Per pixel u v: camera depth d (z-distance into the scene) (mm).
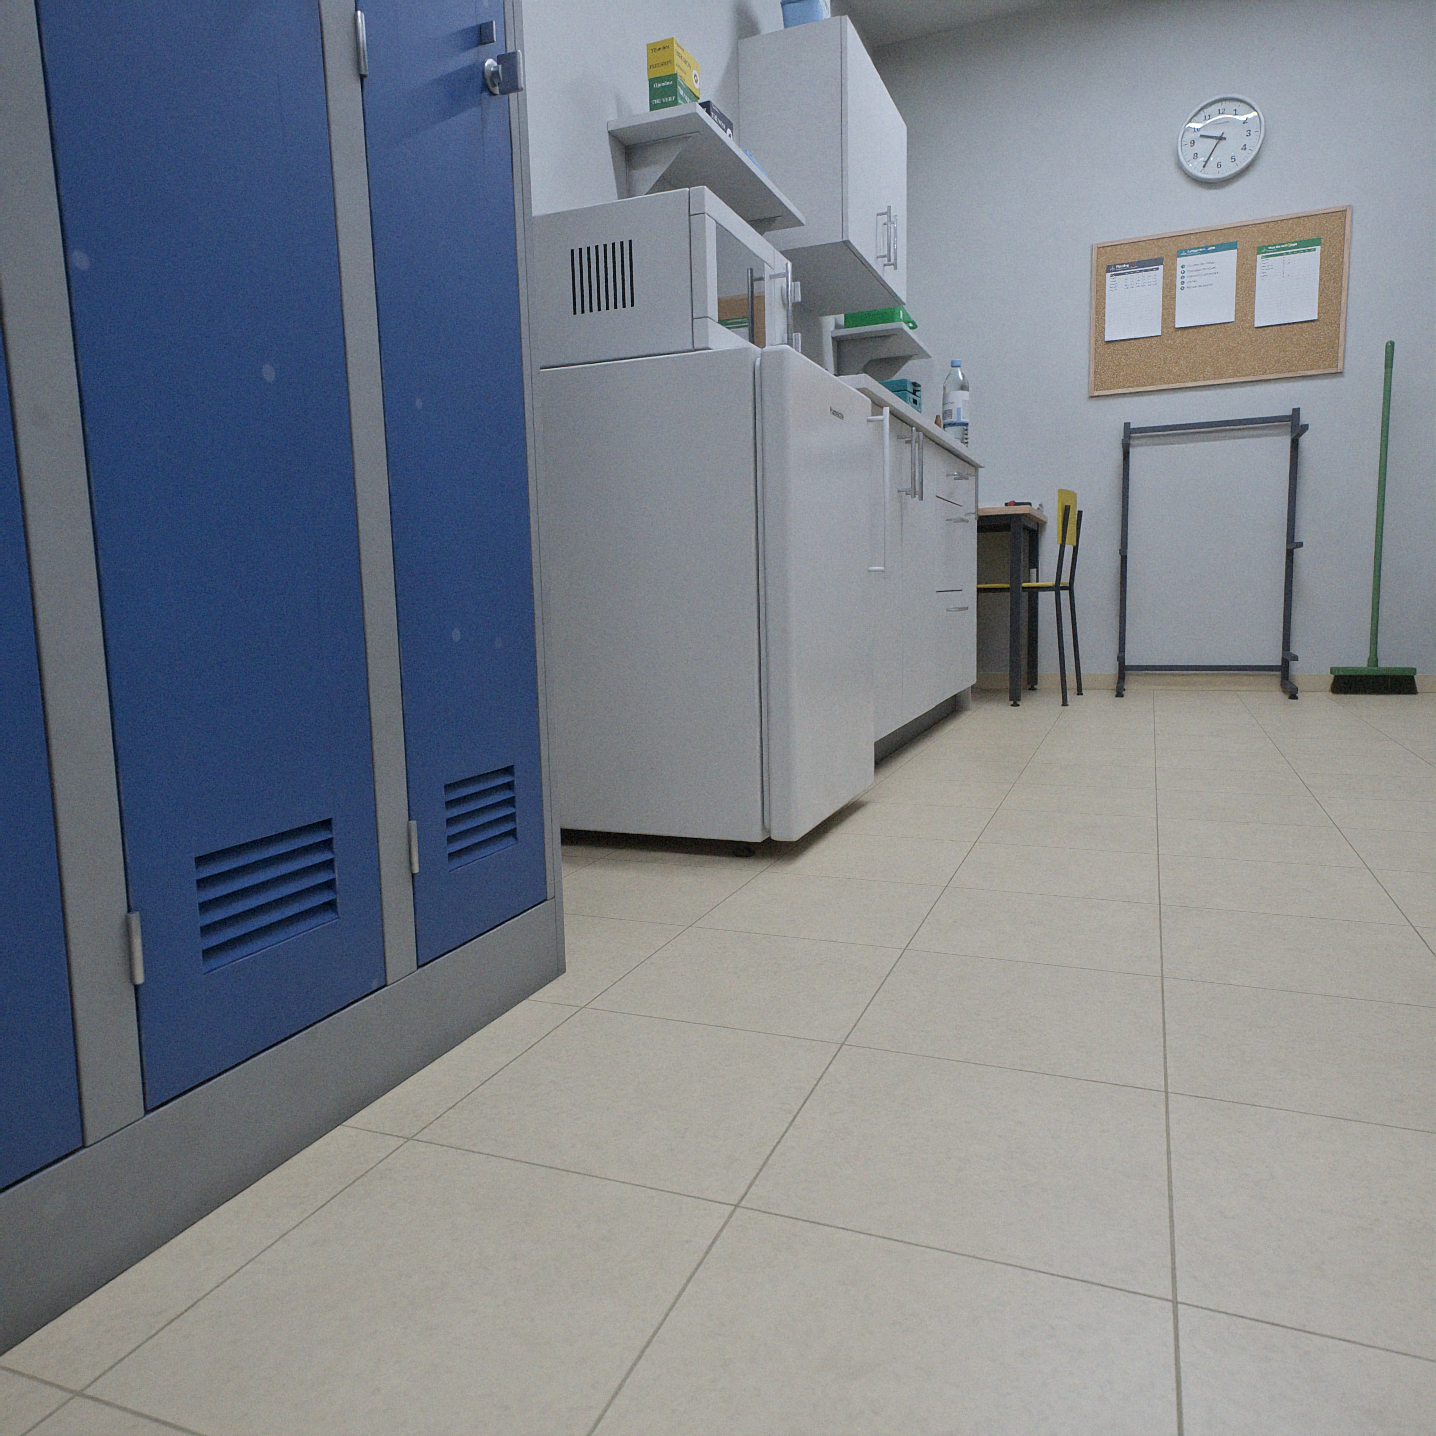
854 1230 767
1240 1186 814
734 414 1717
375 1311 696
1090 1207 790
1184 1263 725
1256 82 4087
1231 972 1250
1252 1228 763
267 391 847
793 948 1365
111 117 722
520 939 1203
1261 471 4222
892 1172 841
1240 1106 936
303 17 879
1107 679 4516
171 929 773
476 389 1105
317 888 919
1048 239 4415
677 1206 802
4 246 657
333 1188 841
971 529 3701
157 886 762
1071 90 4323
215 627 803
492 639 1140
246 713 832
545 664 1241
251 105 830
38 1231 689
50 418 684
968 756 2854
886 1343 654
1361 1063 1014
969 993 1202
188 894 786
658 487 1782
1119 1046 1058
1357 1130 894
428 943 1048
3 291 656
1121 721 3486
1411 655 4107
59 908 695
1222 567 4312
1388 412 3949
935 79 4510
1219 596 4328
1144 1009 1148
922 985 1228
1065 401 4460
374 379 961
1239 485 4256
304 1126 900
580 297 1845
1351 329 4060
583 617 1864
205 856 812
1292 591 4230
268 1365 652
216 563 803
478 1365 645
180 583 774
